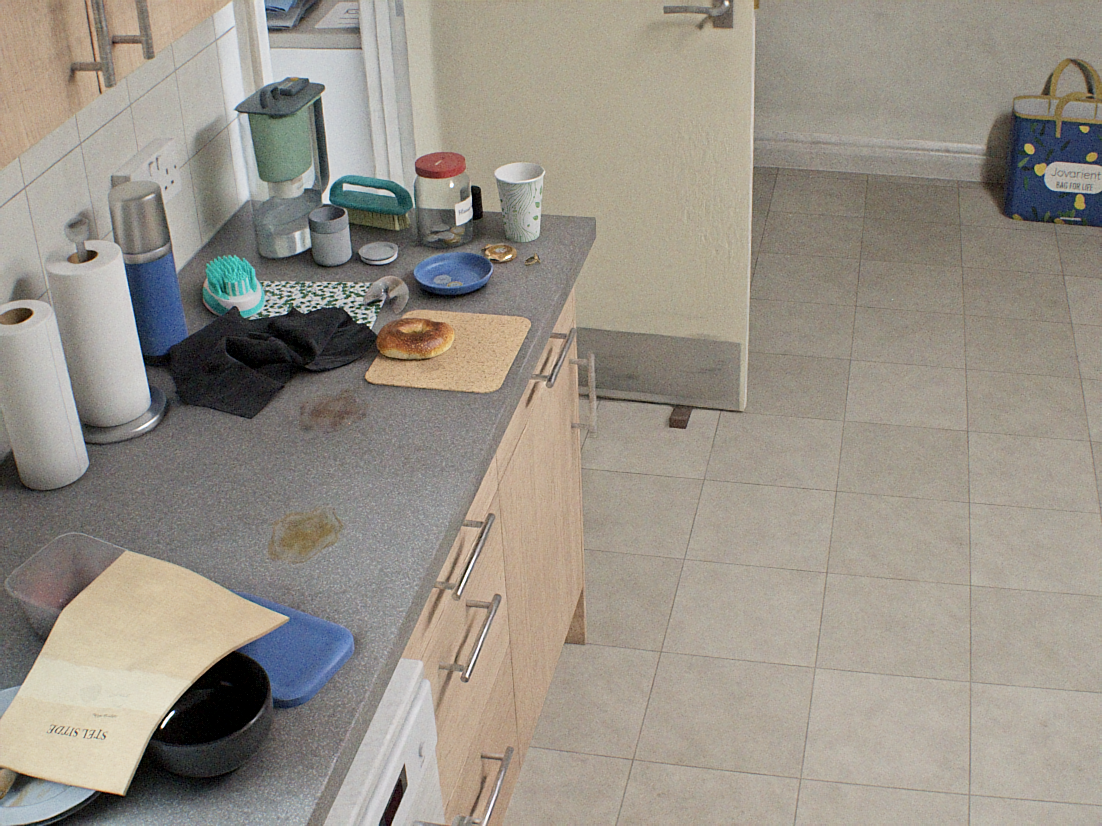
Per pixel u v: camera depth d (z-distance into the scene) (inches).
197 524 67.30
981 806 96.47
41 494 69.79
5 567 64.77
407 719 60.59
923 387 143.76
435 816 65.69
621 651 112.33
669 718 105.76
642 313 137.88
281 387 77.55
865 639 112.16
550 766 102.05
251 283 85.73
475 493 70.90
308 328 80.76
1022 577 117.59
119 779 49.77
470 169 134.61
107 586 58.83
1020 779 98.36
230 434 73.91
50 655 56.28
